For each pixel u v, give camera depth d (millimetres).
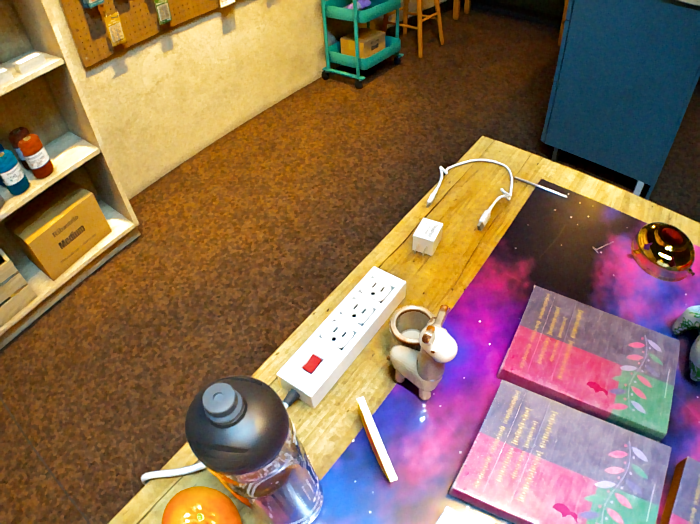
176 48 1865
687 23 1328
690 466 416
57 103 1507
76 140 1539
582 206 752
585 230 711
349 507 443
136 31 1643
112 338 1481
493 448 459
